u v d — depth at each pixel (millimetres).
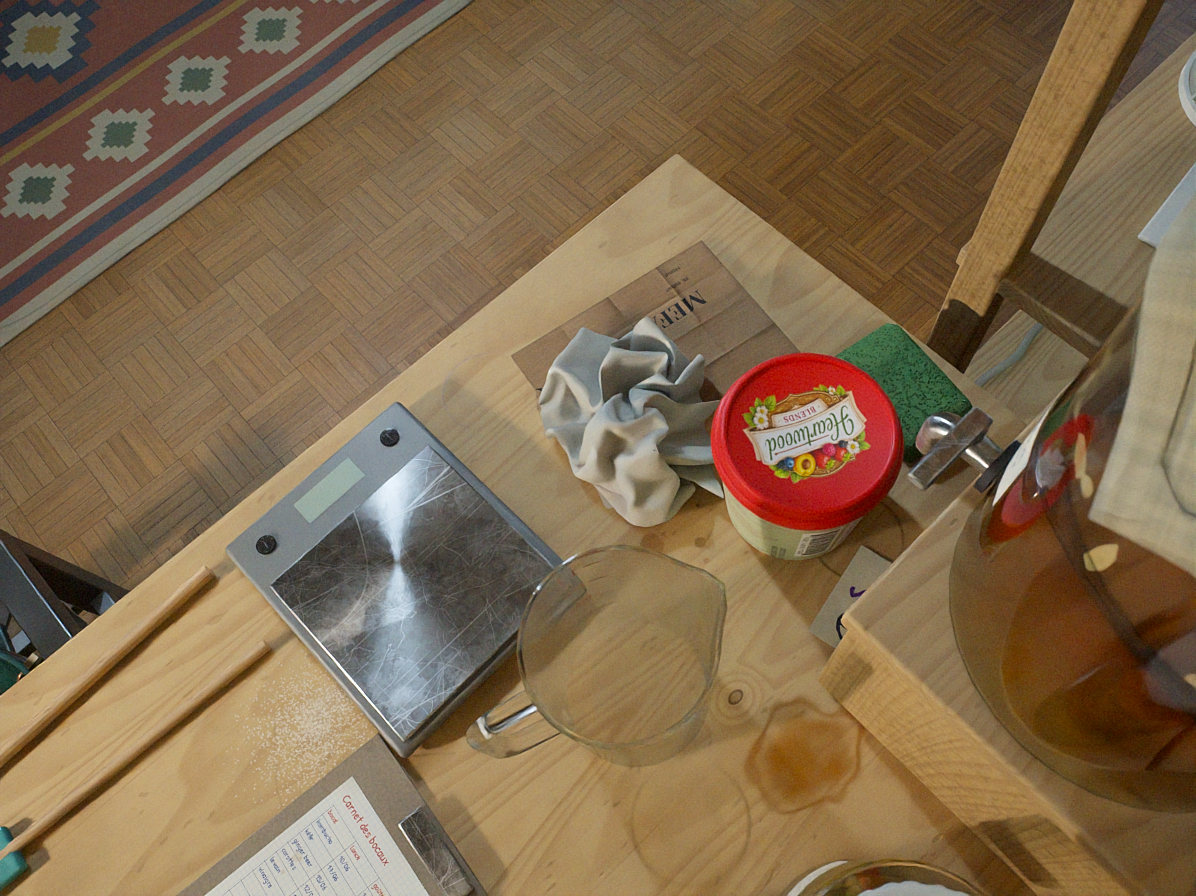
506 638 616
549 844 582
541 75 1859
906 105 1765
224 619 656
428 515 655
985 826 535
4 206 1809
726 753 597
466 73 1875
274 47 1933
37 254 1755
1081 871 454
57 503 1549
